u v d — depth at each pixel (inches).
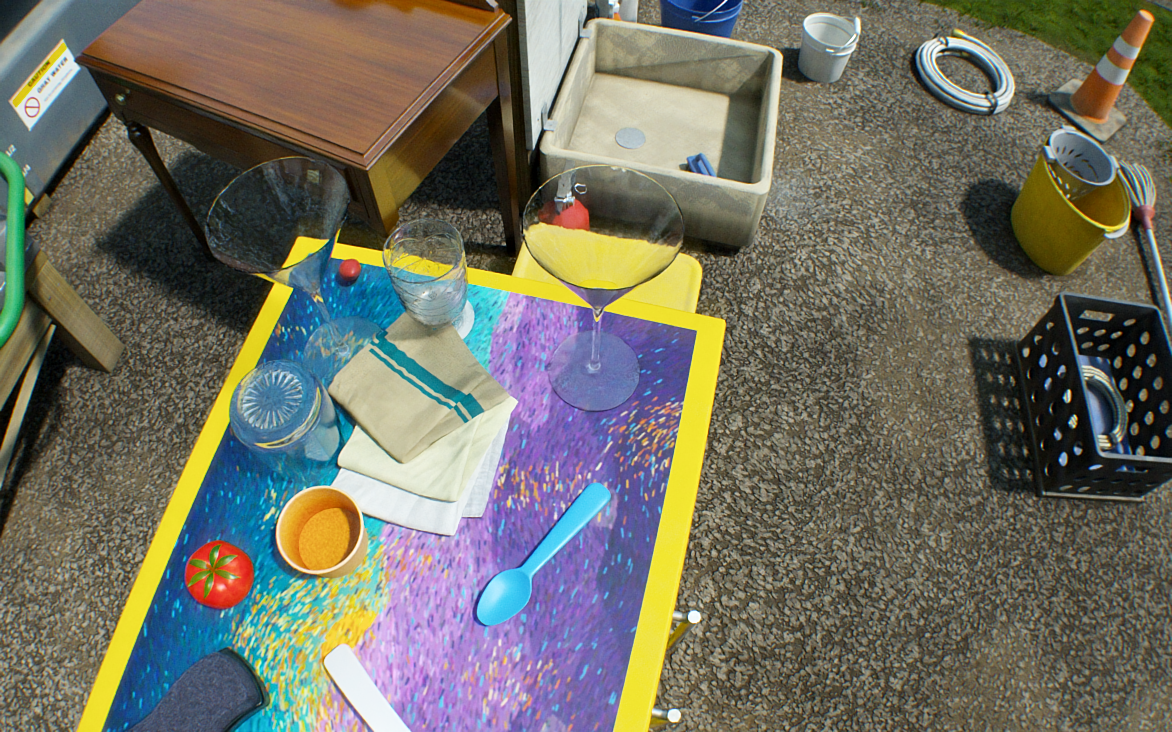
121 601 62.29
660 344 27.76
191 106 52.19
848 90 91.36
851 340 72.97
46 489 67.81
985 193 82.42
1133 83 94.13
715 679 58.09
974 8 101.89
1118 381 67.93
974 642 57.99
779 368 71.70
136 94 54.78
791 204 81.78
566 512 24.50
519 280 29.43
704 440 25.93
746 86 84.85
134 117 59.42
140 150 64.52
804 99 90.45
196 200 85.57
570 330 28.18
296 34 53.04
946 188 82.81
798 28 97.99
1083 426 58.06
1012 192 82.52
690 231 76.59
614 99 86.74
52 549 64.73
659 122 84.60
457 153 87.05
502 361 27.64
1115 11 102.55
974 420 68.14
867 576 61.49
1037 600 59.25
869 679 57.25
